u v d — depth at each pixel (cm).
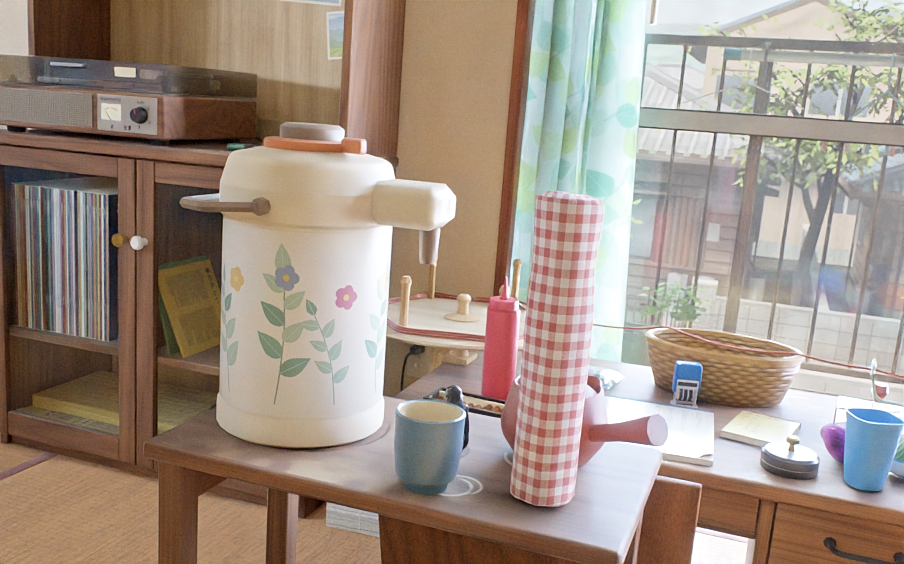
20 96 179.9
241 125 193.3
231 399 93.7
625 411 143.0
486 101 188.6
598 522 80.4
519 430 81.8
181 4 206.8
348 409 93.3
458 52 189.0
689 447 129.1
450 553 117.5
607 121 182.1
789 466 122.1
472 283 196.6
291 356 89.9
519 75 184.0
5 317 194.1
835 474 125.2
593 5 185.0
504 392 143.0
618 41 180.3
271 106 202.8
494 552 114.8
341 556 163.7
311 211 86.7
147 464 186.1
